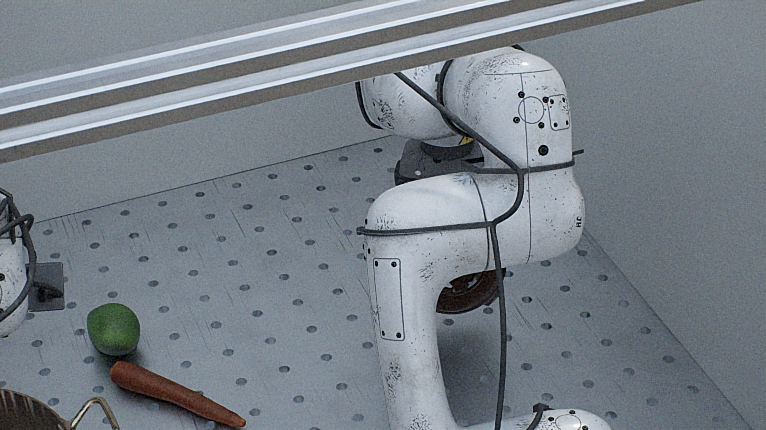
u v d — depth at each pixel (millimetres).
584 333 1594
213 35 698
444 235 1054
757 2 1262
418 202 1059
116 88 665
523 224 1064
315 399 1525
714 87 1369
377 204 1074
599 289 1654
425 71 1165
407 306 1052
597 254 1706
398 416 1072
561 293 1651
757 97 1300
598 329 1599
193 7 1702
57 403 1546
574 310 1626
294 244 1741
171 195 1832
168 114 683
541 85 1055
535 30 737
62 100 658
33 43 1651
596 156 1663
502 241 1065
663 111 1479
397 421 1074
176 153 1813
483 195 1064
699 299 1507
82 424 1507
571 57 1661
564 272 1681
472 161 1119
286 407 1517
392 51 716
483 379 1550
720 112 1370
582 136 1686
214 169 1849
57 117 663
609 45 1559
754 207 1353
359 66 709
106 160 1780
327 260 1714
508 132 1055
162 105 682
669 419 1484
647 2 754
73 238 1766
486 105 1061
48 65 1675
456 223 1055
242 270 1705
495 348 1580
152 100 683
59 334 1623
